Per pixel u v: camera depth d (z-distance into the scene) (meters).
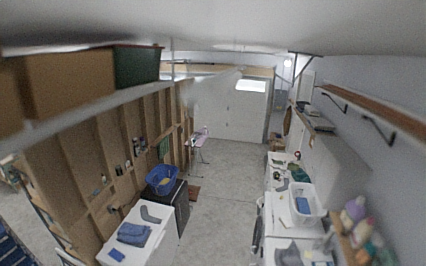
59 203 1.098
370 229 0.866
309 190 1.955
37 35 0.715
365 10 0.399
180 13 0.737
